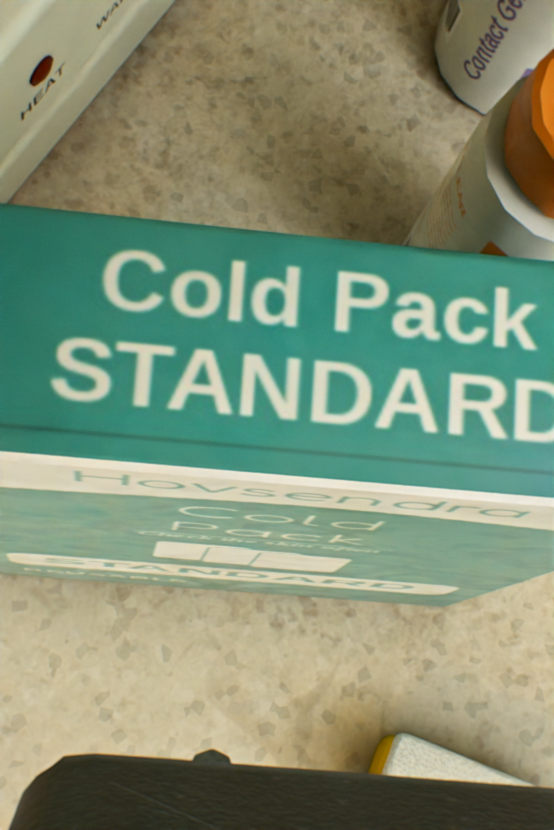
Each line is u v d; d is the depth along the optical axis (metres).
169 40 0.536
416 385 0.280
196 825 0.061
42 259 0.275
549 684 0.505
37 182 0.518
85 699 0.483
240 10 0.542
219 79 0.535
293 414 0.276
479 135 0.401
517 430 0.281
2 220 0.276
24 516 0.342
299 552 0.377
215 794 0.064
